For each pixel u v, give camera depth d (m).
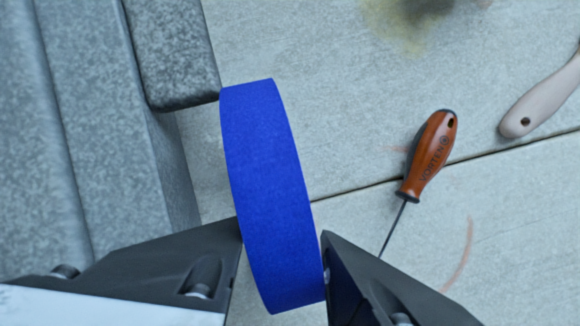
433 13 0.212
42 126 0.104
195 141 0.196
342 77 0.205
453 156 0.208
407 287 0.076
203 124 0.197
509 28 0.215
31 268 0.101
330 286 0.094
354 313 0.070
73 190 0.108
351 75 0.206
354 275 0.077
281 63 0.203
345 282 0.079
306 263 0.086
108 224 0.114
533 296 0.206
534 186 0.210
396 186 0.204
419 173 0.182
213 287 0.062
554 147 0.213
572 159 0.213
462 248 0.205
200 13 0.134
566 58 0.217
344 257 0.089
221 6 0.202
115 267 0.057
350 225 0.200
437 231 0.204
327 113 0.203
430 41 0.211
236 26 0.202
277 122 0.088
